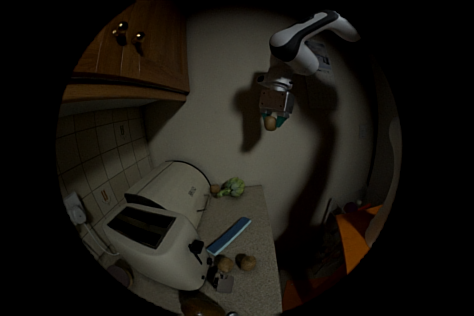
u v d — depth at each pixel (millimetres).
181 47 506
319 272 613
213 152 713
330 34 451
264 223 453
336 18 131
